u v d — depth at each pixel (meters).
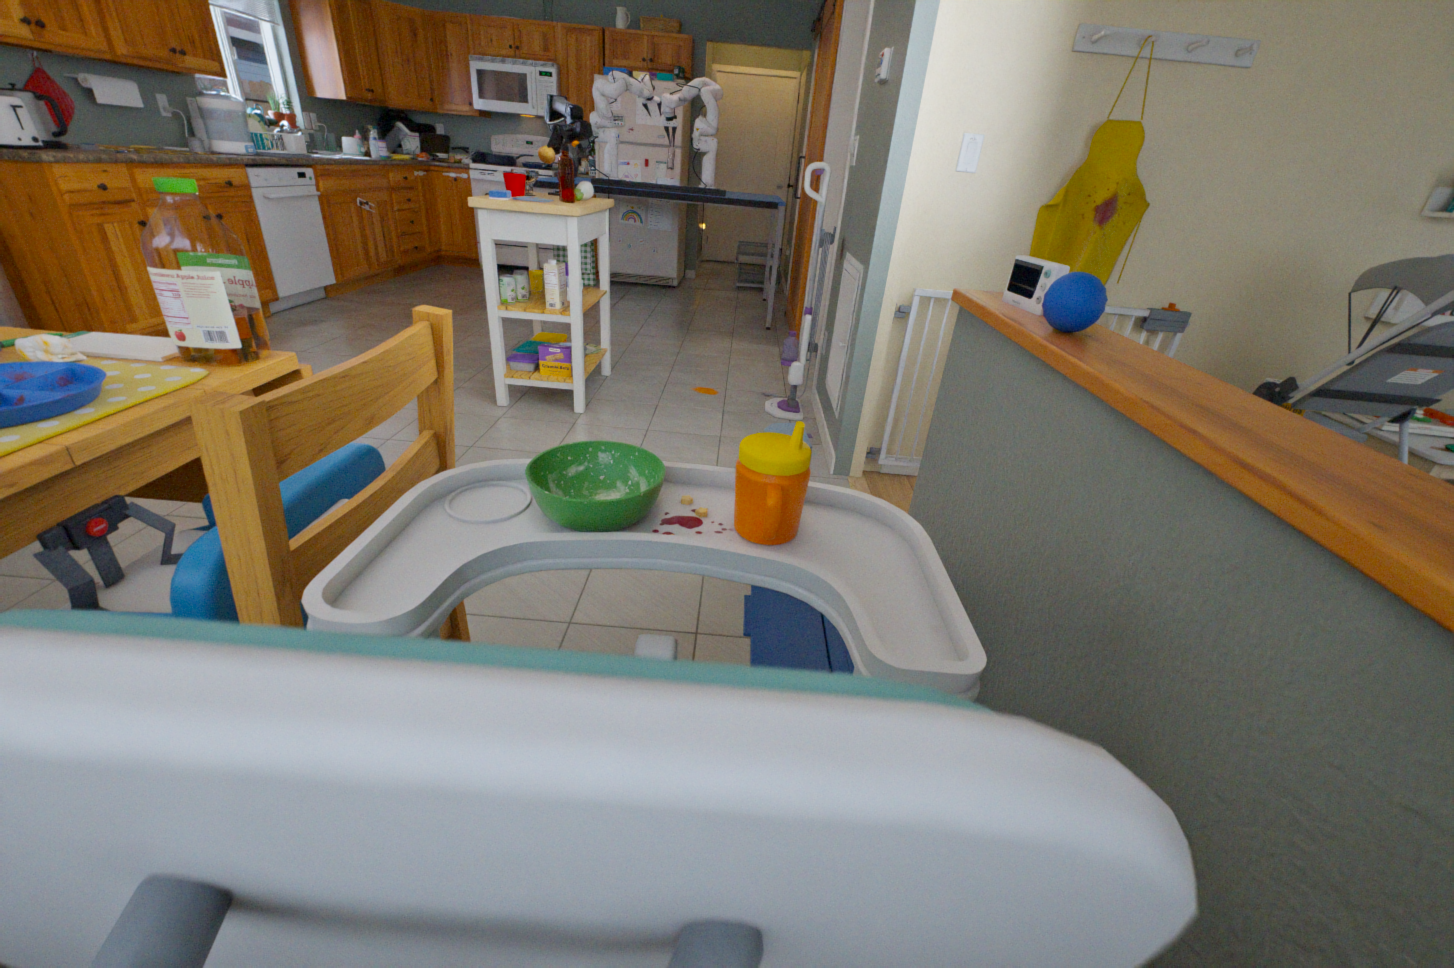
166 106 3.677
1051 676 0.786
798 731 0.100
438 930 0.148
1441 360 1.710
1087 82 1.947
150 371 0.917
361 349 3.487
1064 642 0.763
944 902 0.118
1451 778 0.358
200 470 1.175
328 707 0.098
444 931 0.148
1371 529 0.403
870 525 0.639
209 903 0.130
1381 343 1.702
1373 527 0.406
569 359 2.824
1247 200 2.087
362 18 4.919
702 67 5.677
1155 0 1.847
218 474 0.499
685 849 0.106
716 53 6.819
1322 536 0.425
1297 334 2.288
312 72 4.752
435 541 0.549
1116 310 2.222
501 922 0.141
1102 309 0.861
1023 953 0.137
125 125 3.454
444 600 0.478
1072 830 0.098
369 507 0.692
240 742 0.094
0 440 0.695
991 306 1.053
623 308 4.981
